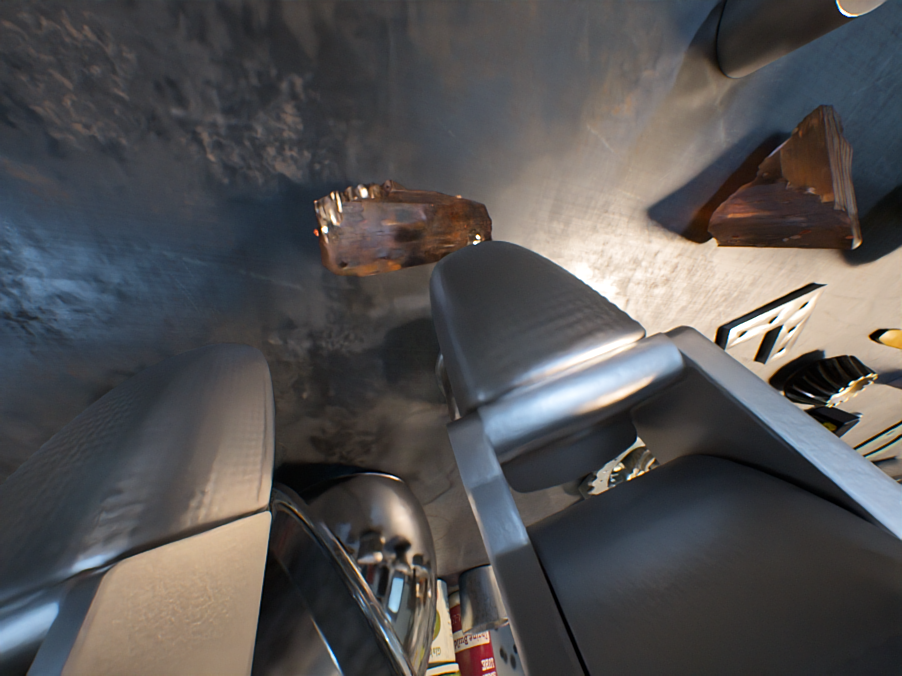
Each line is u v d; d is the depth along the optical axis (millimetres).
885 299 136
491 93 58
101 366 75
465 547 227
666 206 81
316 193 62
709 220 87
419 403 110
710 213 86
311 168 59
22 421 80
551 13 52
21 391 74
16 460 87
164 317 71
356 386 98
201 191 57
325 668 67
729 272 103
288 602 75
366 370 95
